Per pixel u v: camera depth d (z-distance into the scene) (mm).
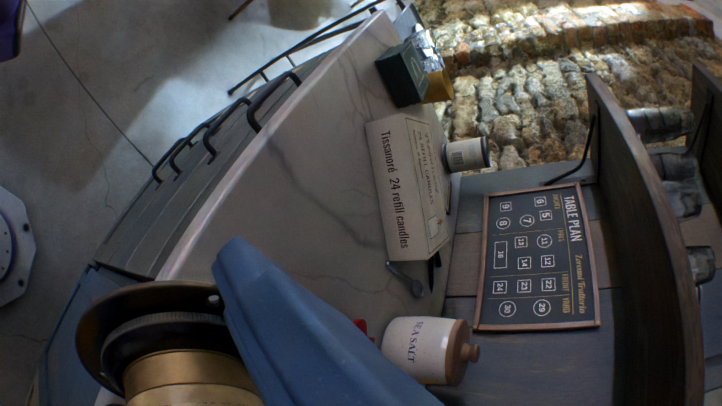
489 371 458
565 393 353
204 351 73
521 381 413
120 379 65
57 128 620
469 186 798
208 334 74
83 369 246
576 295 448
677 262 199
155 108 944
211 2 1147
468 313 562
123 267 365
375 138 408
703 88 294
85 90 699
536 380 399
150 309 69
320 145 330
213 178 384
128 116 851
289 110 296
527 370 421
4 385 309
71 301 526
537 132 904
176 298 72
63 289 604
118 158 820
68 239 646
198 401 59
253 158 252
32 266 523
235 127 531
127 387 60
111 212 788
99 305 60
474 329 517
